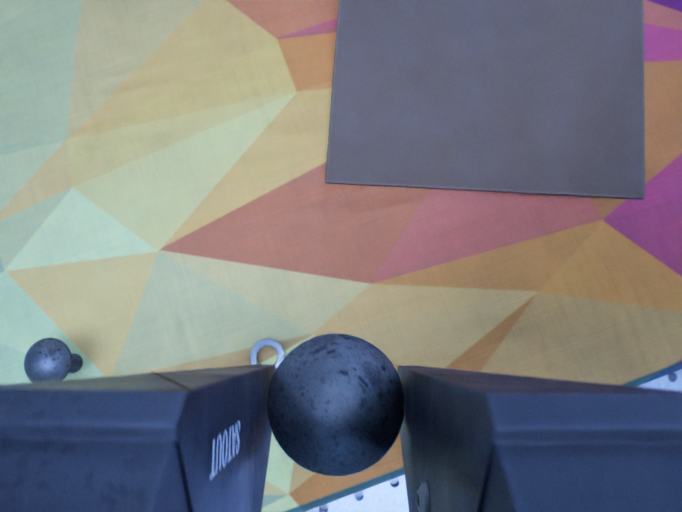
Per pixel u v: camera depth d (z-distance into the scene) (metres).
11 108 0.450
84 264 0.422
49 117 0.447
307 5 0.455
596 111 0.415
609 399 0.061
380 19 0.436
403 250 0.414
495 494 0.059
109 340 0.411
